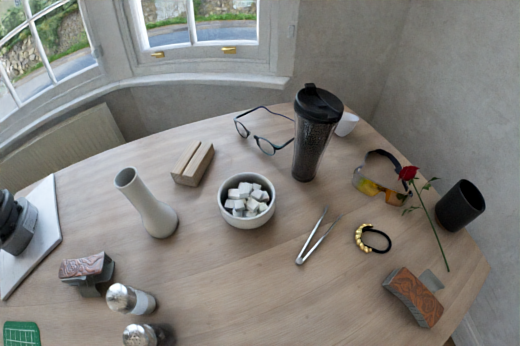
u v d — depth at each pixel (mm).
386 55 675
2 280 137
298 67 599
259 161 404
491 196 445
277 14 463
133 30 543
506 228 380
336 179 378
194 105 791
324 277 256
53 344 122
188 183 350
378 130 972
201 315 215
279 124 494
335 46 577
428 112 650
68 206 305
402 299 214
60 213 291
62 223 276
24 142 558
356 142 459
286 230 306
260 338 200
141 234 287
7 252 168
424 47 538
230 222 271
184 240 287
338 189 362
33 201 286
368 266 263
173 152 419
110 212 308
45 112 563
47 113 569
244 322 213
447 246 271
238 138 453
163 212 269
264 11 473
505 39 220
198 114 827
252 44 571
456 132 550
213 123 493
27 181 611
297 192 355
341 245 288
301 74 625
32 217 239
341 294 238
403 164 415
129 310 158
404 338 181
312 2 430
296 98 257
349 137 471
